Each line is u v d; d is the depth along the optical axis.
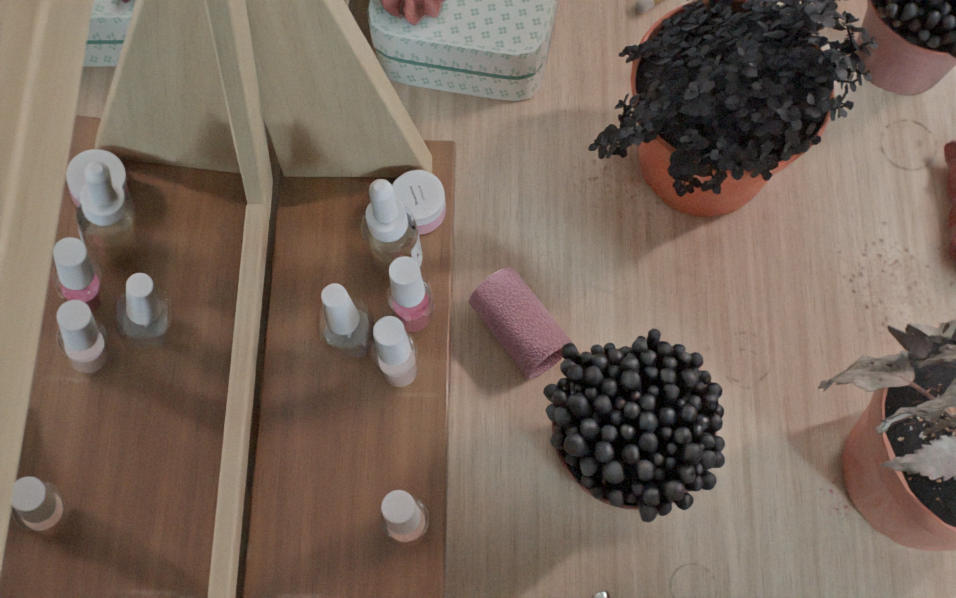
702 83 0.571
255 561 0.622
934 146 0.730
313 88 0.602
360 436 0.646
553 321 0.660
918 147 0.730
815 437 0.662
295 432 0.648
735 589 0.632
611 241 0.709
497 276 0.663
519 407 0.671
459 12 0.701
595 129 0.738
